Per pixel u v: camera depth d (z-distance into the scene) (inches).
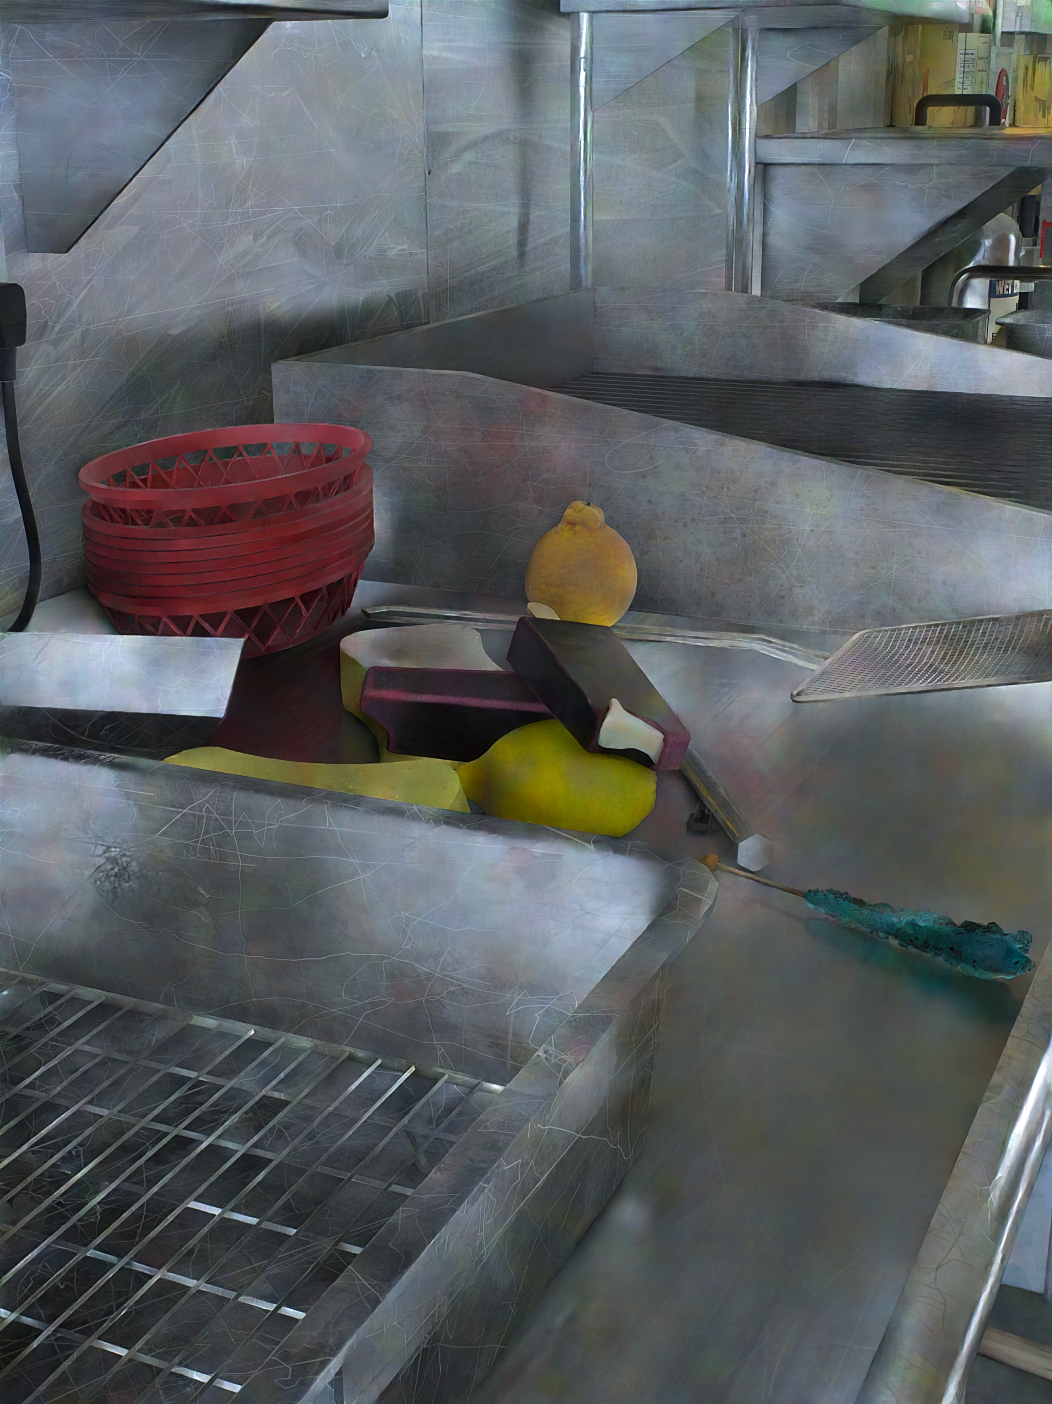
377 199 64.39
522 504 51.21
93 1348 19.66
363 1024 24.76
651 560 50.02
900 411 64.17
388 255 65.60
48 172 47.10
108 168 46.28
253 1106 24.35
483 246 72.40
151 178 52.56
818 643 44.73
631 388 70.25
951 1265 21.17
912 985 27.57
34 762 26.18
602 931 22.91
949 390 68.58
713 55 93.41
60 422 50.26
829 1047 25.80
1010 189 117.10
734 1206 22.14
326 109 60.60
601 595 43.15
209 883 25.34
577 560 43.01
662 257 90.45
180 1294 20.54
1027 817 33.91
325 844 24.38
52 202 47.32
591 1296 20.50
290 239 59.62
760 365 71.43
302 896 24.72
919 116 106.40
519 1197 18.02
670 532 49.54
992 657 41.32
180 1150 23.35
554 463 50.42
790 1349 19.61
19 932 27.00
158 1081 24.99
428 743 34.36
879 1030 26.26
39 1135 22.15
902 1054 25.60
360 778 29.29
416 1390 16.75
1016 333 85.81
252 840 24.87
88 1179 22.74
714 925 29.62
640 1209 22.09
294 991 25.12
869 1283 20.68
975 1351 20.71
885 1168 22.89
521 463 50.85
